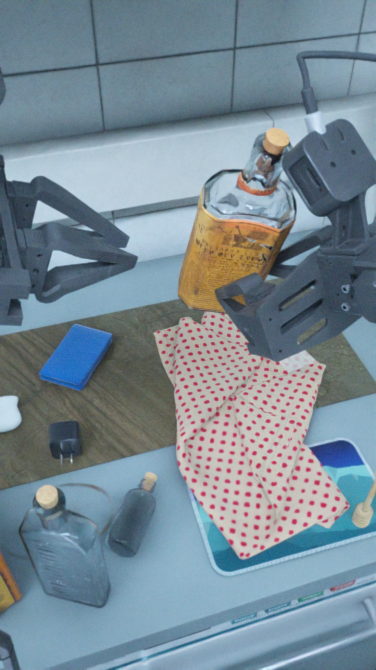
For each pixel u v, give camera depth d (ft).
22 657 2.053
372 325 3.184
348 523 2.389
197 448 2.620
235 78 2.953
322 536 2.351
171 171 3.028
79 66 2.694
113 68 2.745
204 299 1.734
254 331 1.325
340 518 2.404
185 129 2.943
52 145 2.831
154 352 3.034
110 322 3.185
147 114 2.945
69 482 2.525
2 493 2.489
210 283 1.662
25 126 2.806
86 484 2.516
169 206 3.352
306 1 2.799
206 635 2.488
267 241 1.494
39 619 2.140
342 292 1.345
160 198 3.118
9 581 2.044
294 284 1.326
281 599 2.265
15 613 2.154
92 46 2.653
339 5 2.859
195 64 2.846
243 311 1.342
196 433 2.601
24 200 1.366
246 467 2.544
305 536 2.351
